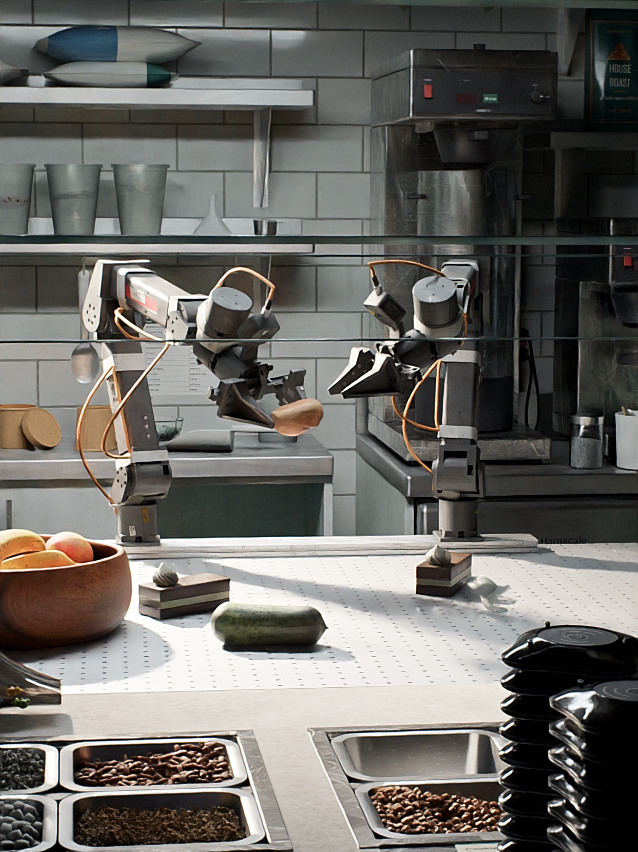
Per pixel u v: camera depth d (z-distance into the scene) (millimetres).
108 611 2415
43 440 3925
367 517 4080
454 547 3027
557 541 3615
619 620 2554
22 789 1826
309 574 2857
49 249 3870
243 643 2395
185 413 4185
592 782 1248
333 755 1861
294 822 1666
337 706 2046
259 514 4214
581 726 1254
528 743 1414
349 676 2251
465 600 2677
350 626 2513
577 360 3998
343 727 1959
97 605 2396
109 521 3849
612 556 3009
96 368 3943
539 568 2910
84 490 3835
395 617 2567
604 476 3643
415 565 2930
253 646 2399
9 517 3779
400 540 3028
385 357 2663
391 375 2678
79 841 1618
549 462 3788
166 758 1882
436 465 3013
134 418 2959
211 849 1592
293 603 2653
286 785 1771
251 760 1843
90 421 3919
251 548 2989
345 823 1664
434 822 1677
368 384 2682
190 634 2463
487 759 1938
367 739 1936
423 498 3648
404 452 3719
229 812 1727
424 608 2624
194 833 1643
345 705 2050
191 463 3836
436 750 1946
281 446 4014
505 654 1428
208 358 2732
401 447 3753
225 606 2397
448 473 2993
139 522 2965
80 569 2382
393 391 2688
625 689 1296
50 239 1464
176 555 2978
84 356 3940
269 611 2389
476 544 3027
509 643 2420
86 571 2388
